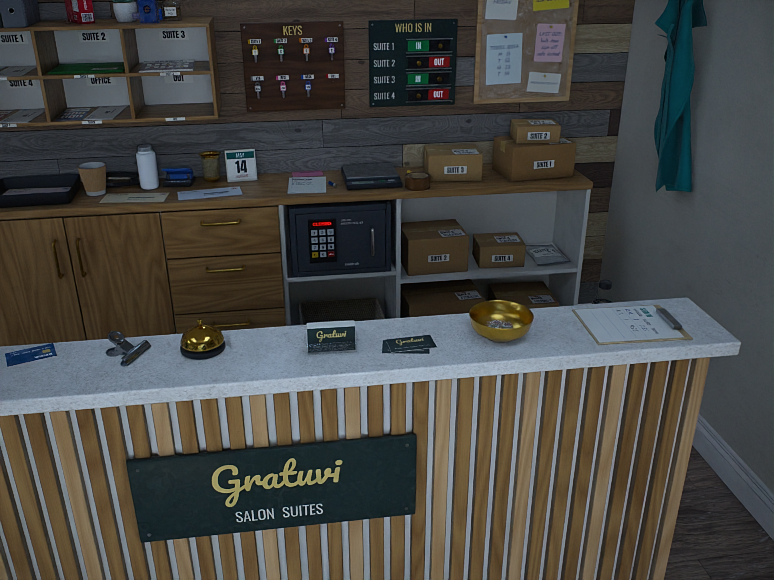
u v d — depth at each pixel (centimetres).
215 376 134.2
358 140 318.1
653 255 309.8
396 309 316.7
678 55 260.0
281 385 133.7
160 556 154.7
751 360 248.8
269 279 300.7
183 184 300.6
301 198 288.8
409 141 321.4
